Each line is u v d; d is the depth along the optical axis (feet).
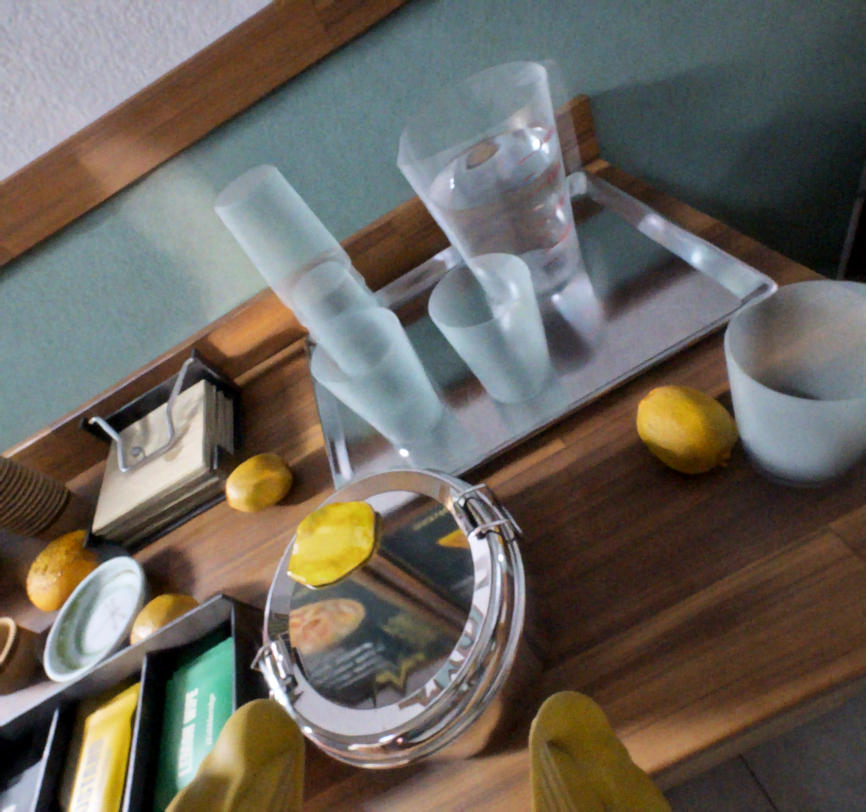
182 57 1.303
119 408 1.844
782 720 1.941
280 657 0.784
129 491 1.506
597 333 1.313
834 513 0.858
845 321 1.057
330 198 1.659
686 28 1.677
